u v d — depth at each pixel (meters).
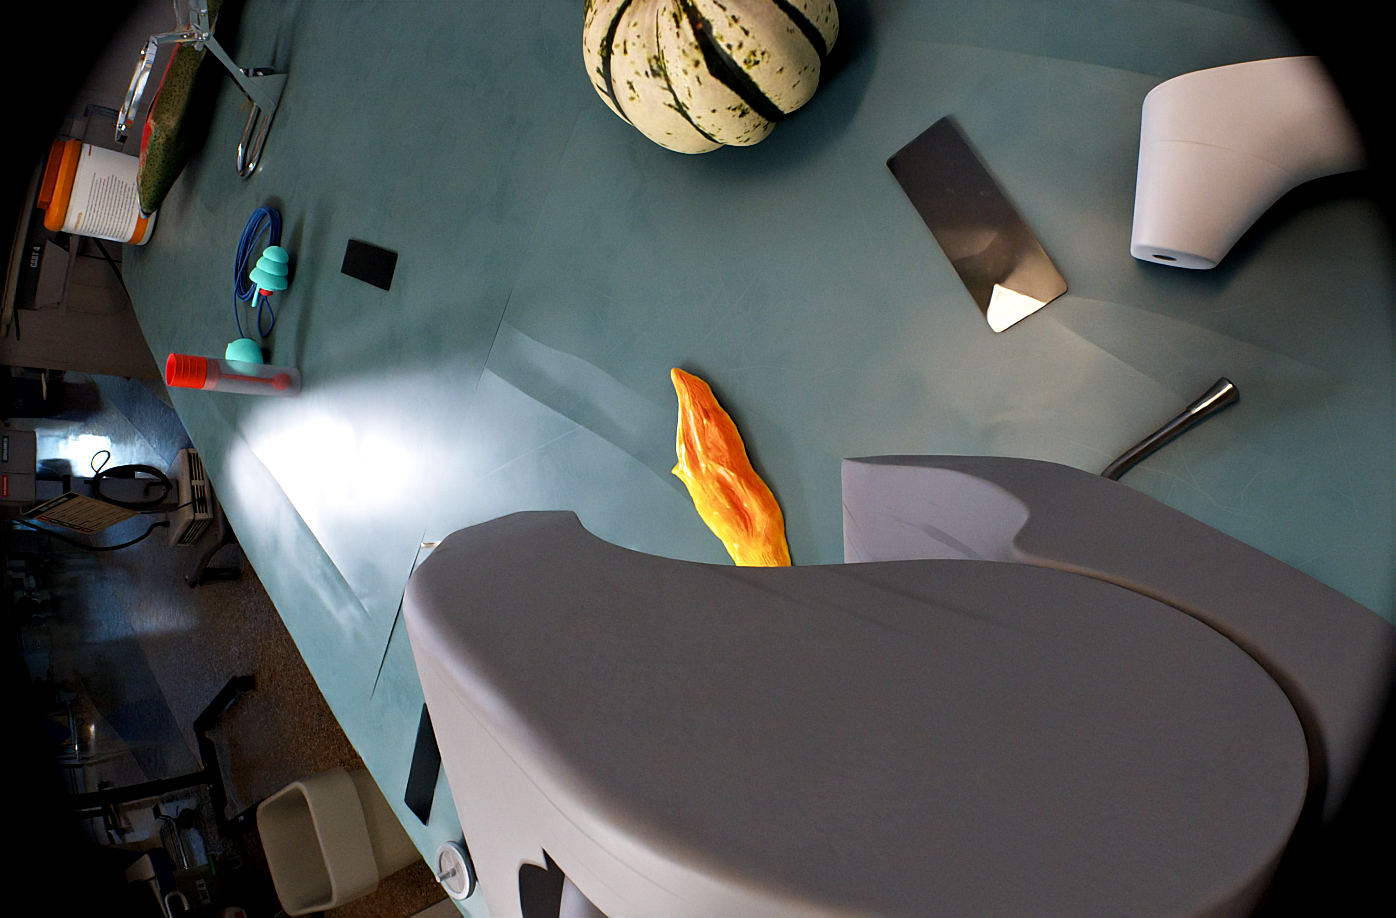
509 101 0.349
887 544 0.116
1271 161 0.134
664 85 0.210
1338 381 0.148
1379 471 0.141
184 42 0.497
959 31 0.210
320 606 0.453
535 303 0.327
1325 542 0.149
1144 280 0.177
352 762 1.856
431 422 0.377
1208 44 0.165
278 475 0.504
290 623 0.484
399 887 1.703
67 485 1.768
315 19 0.532
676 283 0.276
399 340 0.402
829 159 0.237
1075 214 0.188
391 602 0.394
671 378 0.275
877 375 0.223
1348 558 0.145
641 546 0.281
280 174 0.542
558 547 0.079
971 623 0.052
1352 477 0.146
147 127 0.664
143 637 3.410
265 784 2.269
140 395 3.578
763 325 0.250
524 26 0.347
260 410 0.533
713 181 0.267
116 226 0.791
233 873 2.002
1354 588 0.144
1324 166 0.133
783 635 0.053
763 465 0.247
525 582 0.068
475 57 0.372
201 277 0.664
